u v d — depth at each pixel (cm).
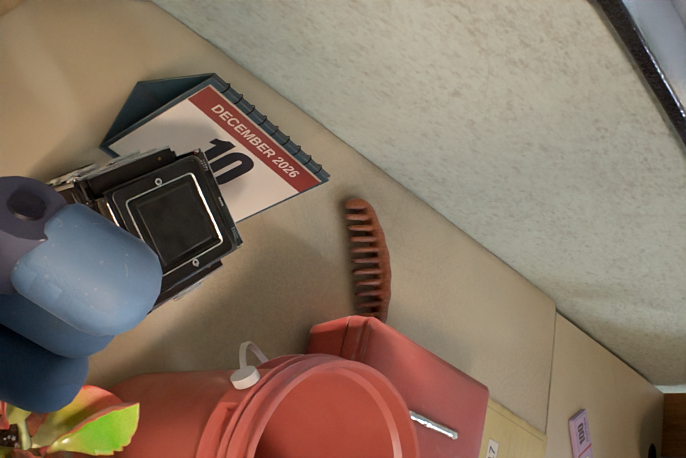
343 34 63.7
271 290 69.5
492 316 103.1
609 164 77.2
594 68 62.2
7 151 50.1
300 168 58.0
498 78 66.2
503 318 105.7
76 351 9.6
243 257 67.2
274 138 55.6
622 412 142.3
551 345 118.0
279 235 71.3
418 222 91.1
